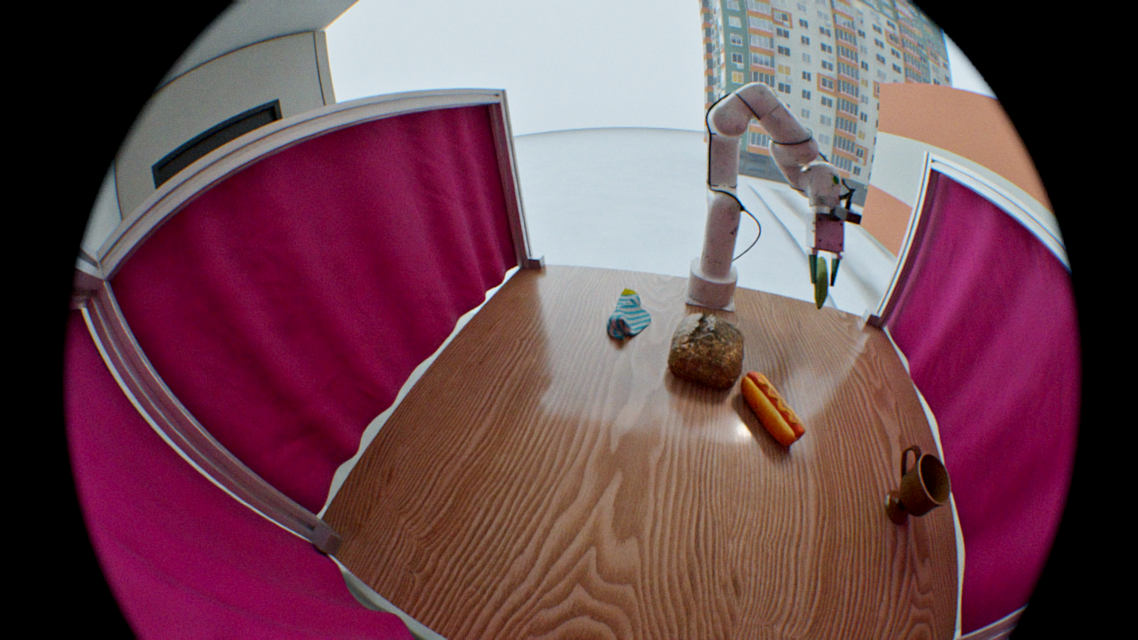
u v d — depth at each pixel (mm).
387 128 376
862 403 456
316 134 241
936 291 374
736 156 540
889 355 535
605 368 590
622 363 596
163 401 121
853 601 230
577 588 327
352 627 193
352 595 305
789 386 512
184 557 59
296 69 687
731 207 532
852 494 342
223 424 231
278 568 199
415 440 506
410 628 327
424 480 448
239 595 91
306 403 377
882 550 262
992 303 180
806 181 445
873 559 259
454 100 430
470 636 283
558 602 315
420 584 330
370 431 1557
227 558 115
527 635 286
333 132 286
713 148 545
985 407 205
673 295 755
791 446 425
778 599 271
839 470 376
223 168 128
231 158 134
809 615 242
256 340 278
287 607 134
